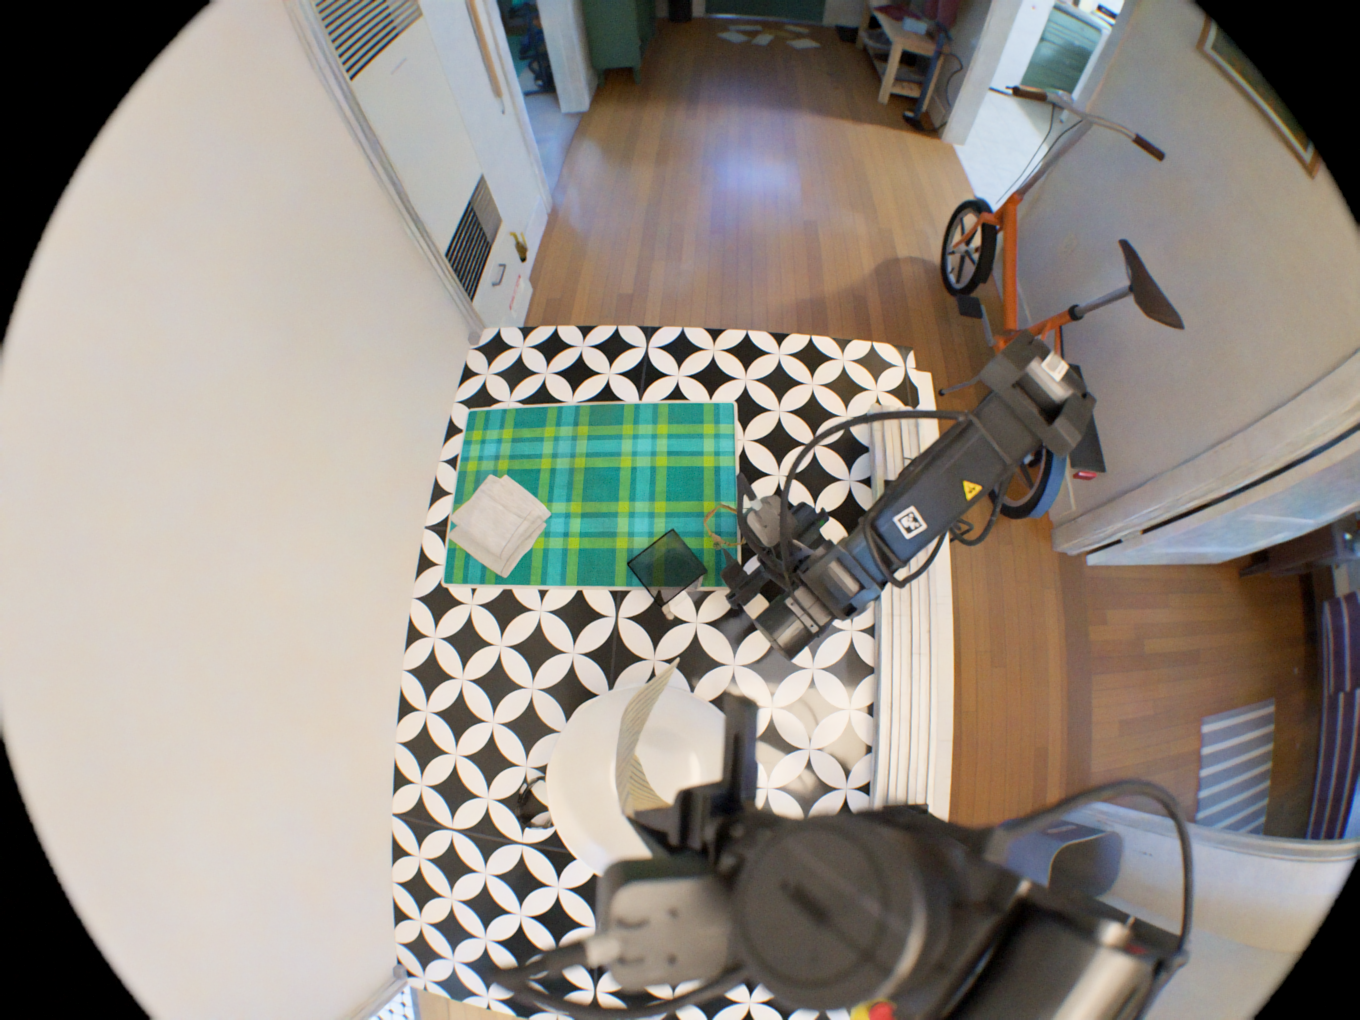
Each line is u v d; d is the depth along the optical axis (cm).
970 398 164.5
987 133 215.3
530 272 180.1
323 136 36.4
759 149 201.3
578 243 183.9
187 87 14.7
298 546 46.7
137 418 23.9
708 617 71.1
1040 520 152.5
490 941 58.1
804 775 65.3
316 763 47.9
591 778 62.5
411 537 71.1
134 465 24.3
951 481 35.6
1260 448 66.3
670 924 15.0
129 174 14.0
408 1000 110.1
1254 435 67.8
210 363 31.3
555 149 203.1
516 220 161.6
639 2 190.8
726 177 194.8
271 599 42.4
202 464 32.2
